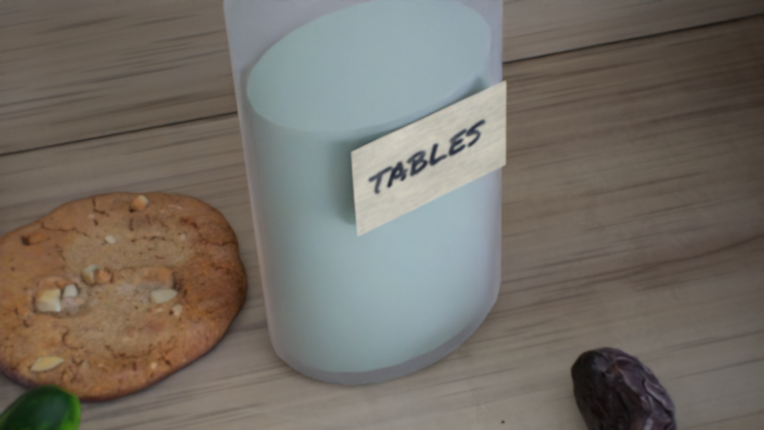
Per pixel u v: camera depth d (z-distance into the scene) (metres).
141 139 0.583
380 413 0.484
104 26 0.553
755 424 0.474
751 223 0.535
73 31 0.551
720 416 0.476
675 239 0.532
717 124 0.573
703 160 0.559
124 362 0.490
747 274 0.518
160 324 0.500
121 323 0.504
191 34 0.563
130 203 0.542
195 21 0.560
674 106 0.581
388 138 0.423
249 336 0.509
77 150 0.580
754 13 0.615
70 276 0.519
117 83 0.569
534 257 0.529
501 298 0.516
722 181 0.551
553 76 0.598
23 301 0.510
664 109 0.580
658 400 0.452
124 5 0.549
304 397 0.490
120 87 0.571
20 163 0.576
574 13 0.595
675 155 0.562
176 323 0.499
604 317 0.508
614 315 0.508
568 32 0.601
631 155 0.563
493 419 0.480
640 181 0.553
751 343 0.497
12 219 0.555
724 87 0.588
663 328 0.503
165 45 0.563
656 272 0.521
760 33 0.610
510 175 0.559
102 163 0.574
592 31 0.603
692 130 0.571
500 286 0.520
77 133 0.580
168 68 0.570
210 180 0.565
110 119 0.579
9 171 0.573
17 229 0.536
